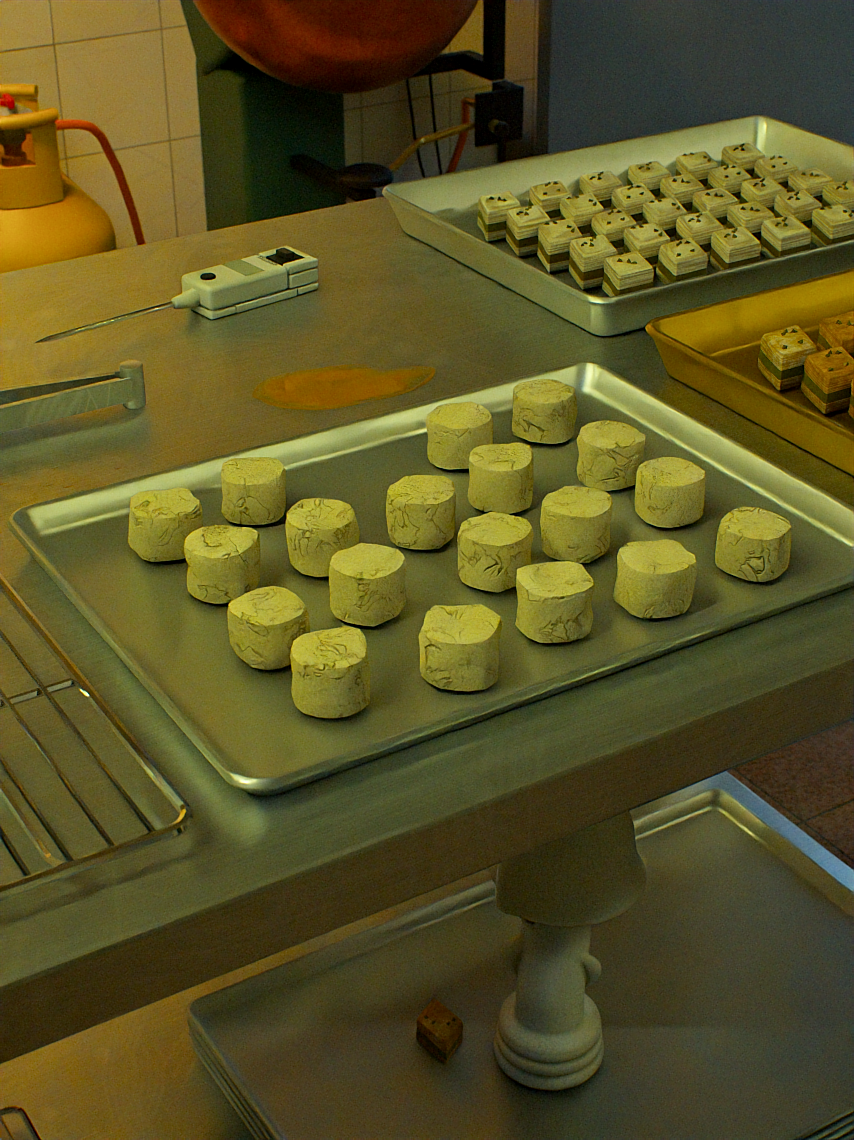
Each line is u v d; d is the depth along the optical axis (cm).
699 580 93.7
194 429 110.7
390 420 108.3
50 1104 151.2
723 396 112.1
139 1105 151.0
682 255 128.6
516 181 147.4
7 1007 68.4
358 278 133.4
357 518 100.0
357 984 158.7
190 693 84.9
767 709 85.4
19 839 75.5
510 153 363.7
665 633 89.2
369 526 99.2
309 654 82.0
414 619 90.6
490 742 81.4
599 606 91.5
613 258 128.3
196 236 142.0
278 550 96.9
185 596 92.7
